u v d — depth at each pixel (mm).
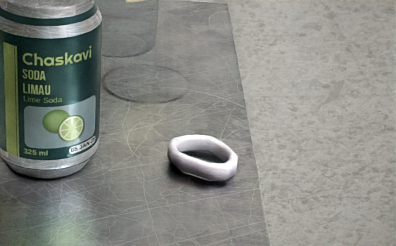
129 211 538
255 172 588
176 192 560
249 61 1073
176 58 735
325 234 1202
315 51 1069
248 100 1099
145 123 635
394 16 1050
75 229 519
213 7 841
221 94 684
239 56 1070
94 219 529
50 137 539
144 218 533
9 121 539
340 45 1067
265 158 1140
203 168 570
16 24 509
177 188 564
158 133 624
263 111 1107
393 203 1180
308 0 1038
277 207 1178
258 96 1097
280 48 1066
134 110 651
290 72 1082
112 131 622
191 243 515
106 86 682
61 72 520
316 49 1068
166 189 562
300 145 1133
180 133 626
